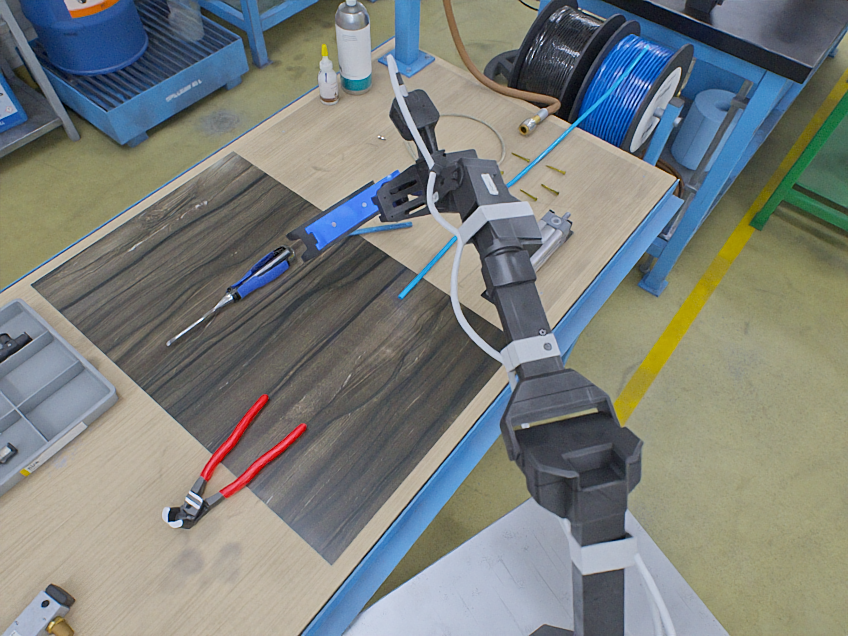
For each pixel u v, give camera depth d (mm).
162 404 834
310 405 841
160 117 2396
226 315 919
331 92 1185
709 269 2148
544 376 548
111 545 730
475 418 840
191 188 1066
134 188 2271
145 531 740
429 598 768
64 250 982
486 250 601
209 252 987
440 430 826
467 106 1224
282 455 799
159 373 860
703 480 1712
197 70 2411
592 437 512
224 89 2621
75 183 2275
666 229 1950
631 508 1660
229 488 759
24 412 813
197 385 852
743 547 1612
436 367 881
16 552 722
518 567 793
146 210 1033
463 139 1167
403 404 846
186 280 953
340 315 927
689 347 1961
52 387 828
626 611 768
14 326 893
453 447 817
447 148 1151
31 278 947
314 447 807
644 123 1343
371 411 839
